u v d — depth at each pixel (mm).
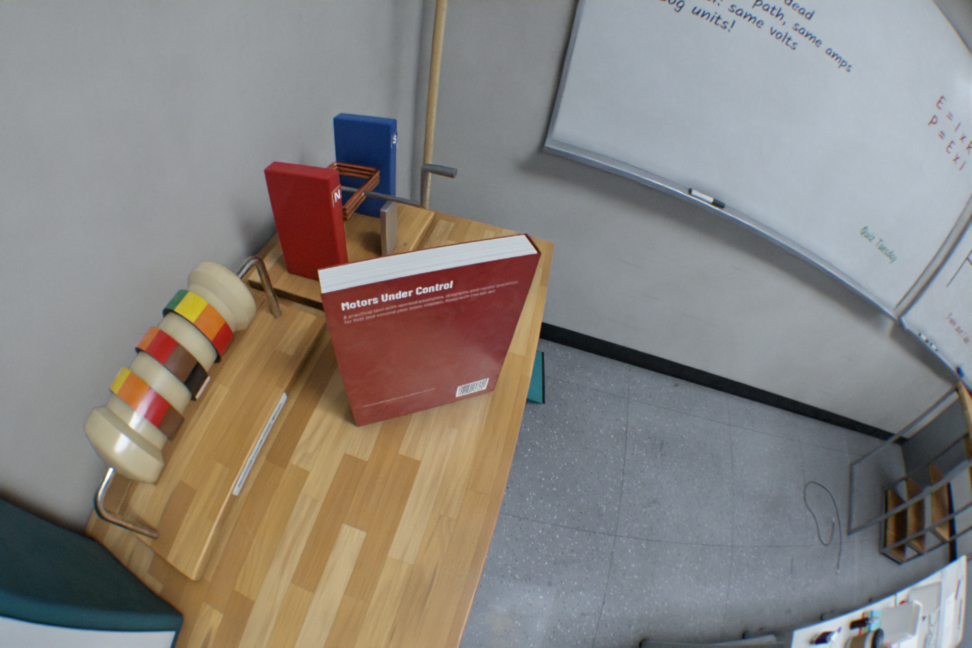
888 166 563
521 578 1075
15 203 146
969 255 438
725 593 990
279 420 417
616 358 1686
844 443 1440
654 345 1560
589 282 1421
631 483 1319
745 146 818
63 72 141
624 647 894
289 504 356
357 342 307
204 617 249
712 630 891
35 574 90
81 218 236
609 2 674
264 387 422
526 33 821
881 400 1238
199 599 261
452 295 304
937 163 396
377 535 351
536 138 1063
